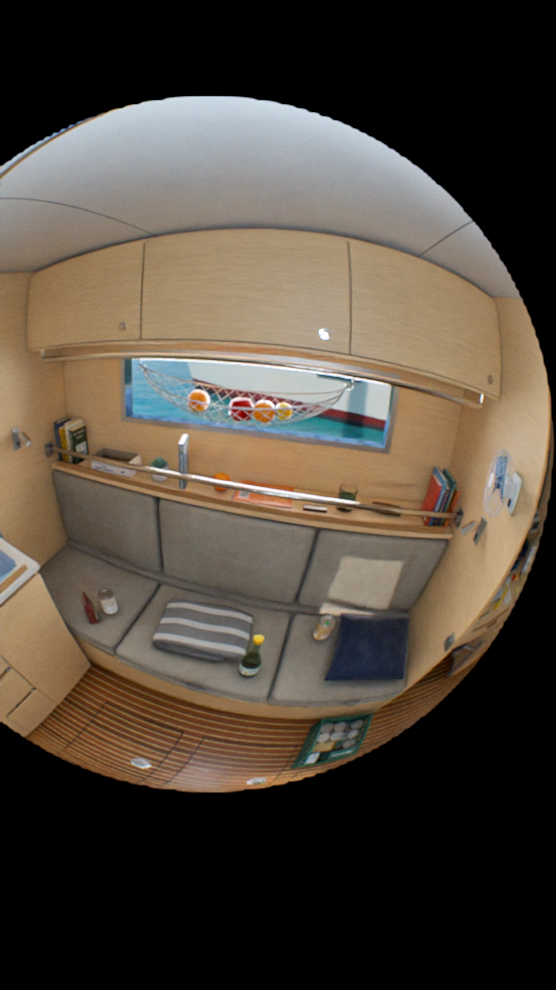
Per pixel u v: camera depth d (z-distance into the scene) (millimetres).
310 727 834
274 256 760
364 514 1121
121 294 956
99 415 1509
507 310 375
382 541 1009
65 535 1651
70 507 1514
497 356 549
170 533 1322
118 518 1403
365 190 333
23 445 1287
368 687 716
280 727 884
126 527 1406
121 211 597
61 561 1482
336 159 243
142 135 212
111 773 346
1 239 510
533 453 328
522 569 504
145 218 684
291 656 991
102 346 1378
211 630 1097
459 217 165
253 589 1284
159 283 902
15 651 694
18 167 152
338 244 676
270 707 875
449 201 127
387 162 157
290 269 761
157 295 919
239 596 1357
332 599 1167
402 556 990
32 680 724
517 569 578
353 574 1091
